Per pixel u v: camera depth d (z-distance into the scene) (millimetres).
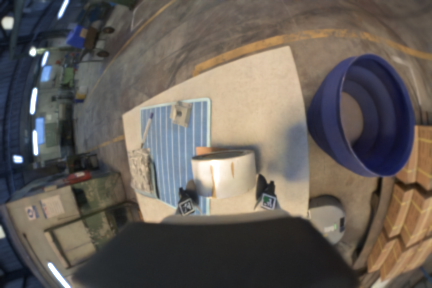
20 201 635
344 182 695
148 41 1466
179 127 349
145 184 441
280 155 238
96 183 1946
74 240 1398
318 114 398
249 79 244
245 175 197
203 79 296
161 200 445
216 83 282
